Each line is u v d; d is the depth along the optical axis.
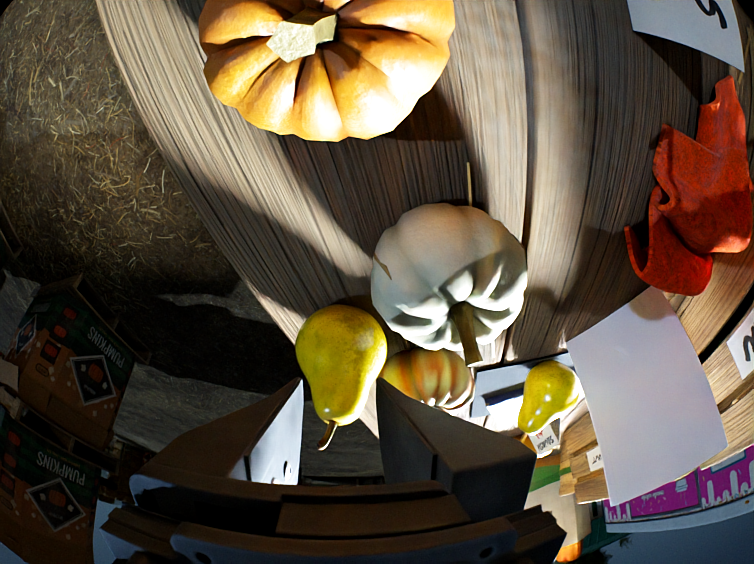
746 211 0.074
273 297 0.220
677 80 0.068
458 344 0.162
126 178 0.930
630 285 0.210
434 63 0.070
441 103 0.117
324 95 0.073
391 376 0.250
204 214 0.160
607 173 0.133
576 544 0.767
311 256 0.190
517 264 0.133
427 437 0.063
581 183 0.142
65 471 0.862
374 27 0.058
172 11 0.064
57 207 0.929
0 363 0.783
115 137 0.769
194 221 1.158
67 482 0.838
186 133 0.119
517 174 0.143
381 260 0.148
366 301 0.225
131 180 0.944
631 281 0.206
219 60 0.060
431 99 0.116
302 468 6.240
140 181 0.958
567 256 0.188
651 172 0.125
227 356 2.070
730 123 0.058
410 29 0.060
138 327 1.811
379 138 0.132
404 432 0.076
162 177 0.967
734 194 0.081
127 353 1.784
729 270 0.135
